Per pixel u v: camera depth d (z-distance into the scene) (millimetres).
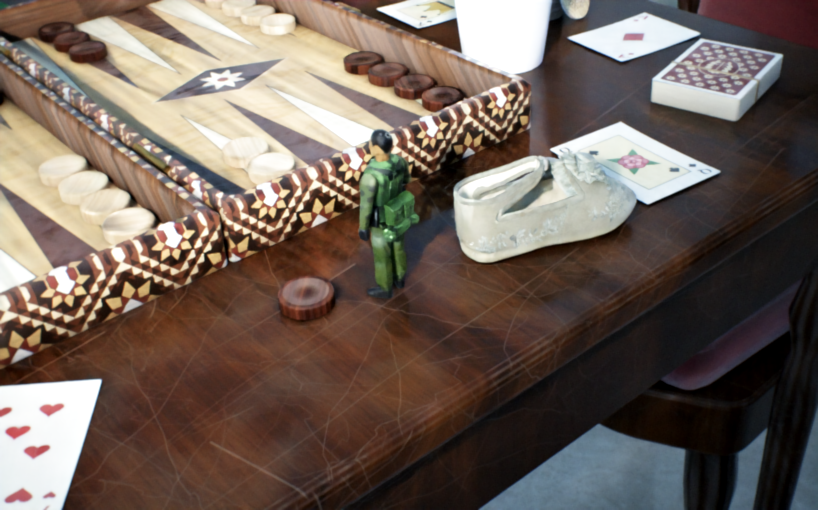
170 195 552
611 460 1415
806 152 632
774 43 783
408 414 444
